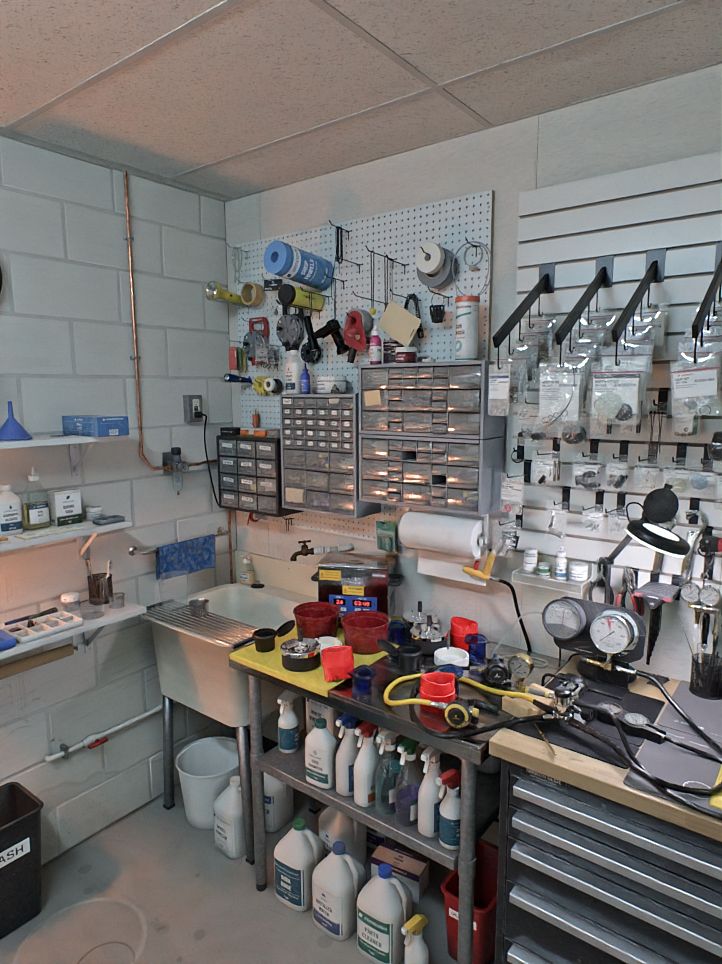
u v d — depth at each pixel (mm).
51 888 2264
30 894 2111
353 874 2039
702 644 1722
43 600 2289
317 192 2453
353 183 2345
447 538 2056
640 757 1460
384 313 2200
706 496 1737
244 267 2720
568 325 1619
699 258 1677
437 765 1760
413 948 1865
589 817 1404
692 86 1654
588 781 1399
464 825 1654
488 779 2021
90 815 2516
